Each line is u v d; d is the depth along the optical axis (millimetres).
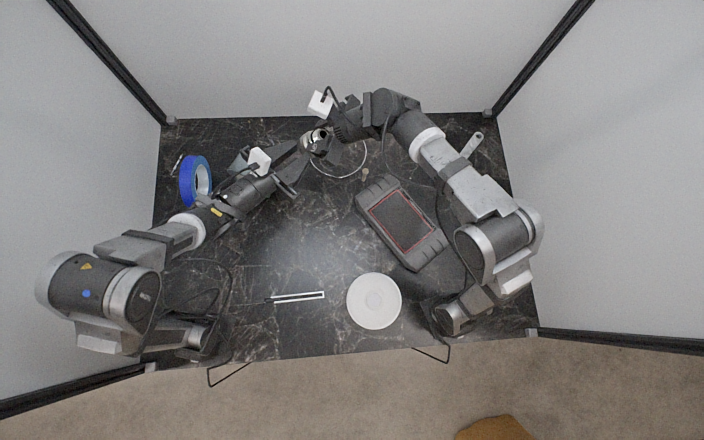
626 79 533
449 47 691
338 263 790
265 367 1543
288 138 867
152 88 741
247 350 724
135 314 353
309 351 734
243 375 1527
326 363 1568
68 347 515
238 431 1466
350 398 1536
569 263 681
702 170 433
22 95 459
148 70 688
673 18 458
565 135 673
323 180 844
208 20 585
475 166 889
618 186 558
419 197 852
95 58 613
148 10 557
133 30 593
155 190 803
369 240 811
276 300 754
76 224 545
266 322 743
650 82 495
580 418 1592
